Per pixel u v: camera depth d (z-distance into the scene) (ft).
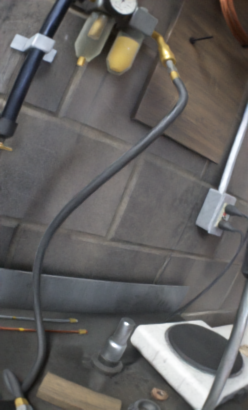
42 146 1.695
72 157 1.818
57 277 1.968
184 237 2.606
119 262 2.319
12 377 1.171
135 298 2.438
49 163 1.756
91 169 1.915
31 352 1.532
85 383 1.450
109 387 1.484
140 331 1.903
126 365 1.748
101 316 2.260
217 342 1.948
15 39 1.357
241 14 1.974
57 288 1.999
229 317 3.767
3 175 1.635
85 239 2.088
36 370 1.344
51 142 1.715
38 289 1.648
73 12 1.459
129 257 2.353
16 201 1.731
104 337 1.987
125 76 1.786
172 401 1.506
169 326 2.058
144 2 1.629
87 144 1.837
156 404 1.376
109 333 2.061
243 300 0.828
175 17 1.729
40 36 1.258
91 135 1.834
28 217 1.807
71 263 2.093
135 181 2.123
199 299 3.134
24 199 1.753
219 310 3.527
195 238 2.693
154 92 1.858
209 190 2.542
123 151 1.987
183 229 2.562
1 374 1.256
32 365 1.428
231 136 2.481
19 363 1.398
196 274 2.914
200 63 1.953
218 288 3.266
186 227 2.573
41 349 1.515
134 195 2.160
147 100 1.855
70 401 1.197
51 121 1.669
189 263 2.782
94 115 1.785
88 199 1.982
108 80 1.741
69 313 2.123
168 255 2.595
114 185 2.046
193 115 2.090
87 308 2.207
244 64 2.182
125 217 2.189
